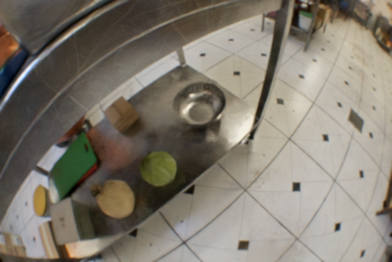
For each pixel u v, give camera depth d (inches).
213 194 31.67
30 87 2.61
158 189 24.61
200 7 5.03
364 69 46.10
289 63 50.83
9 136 2.44
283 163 32.68
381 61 49.78
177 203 31.52
